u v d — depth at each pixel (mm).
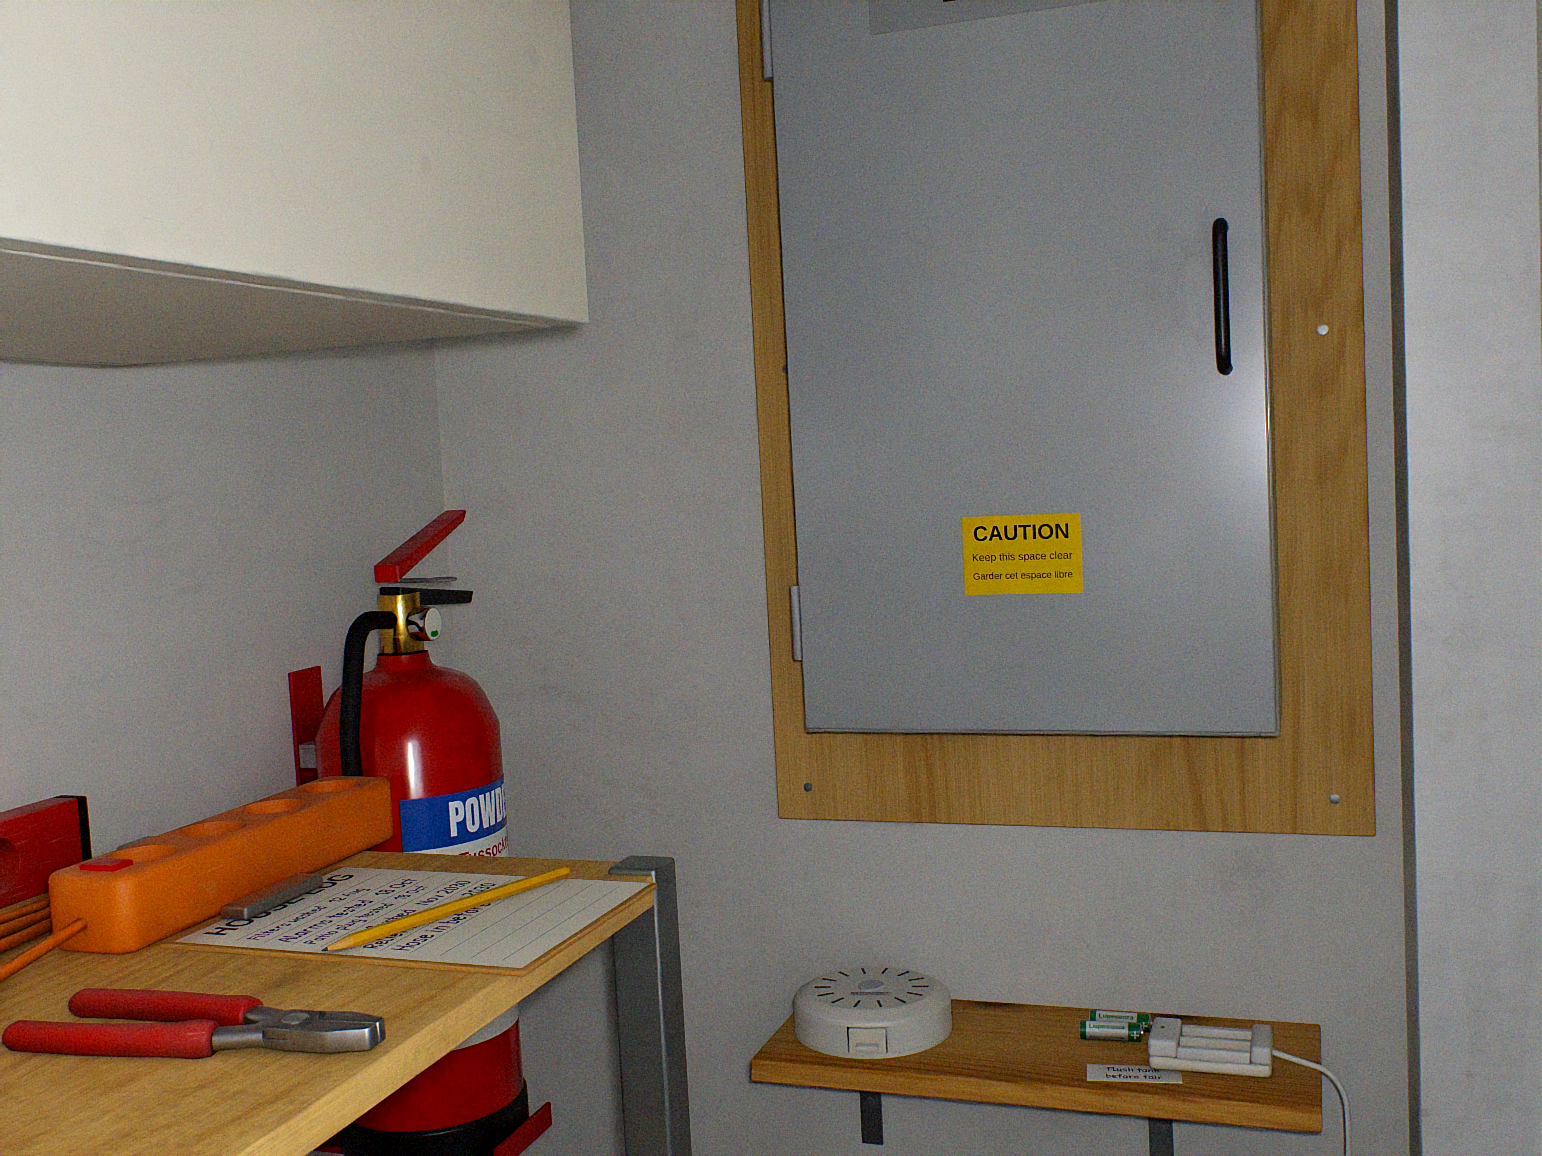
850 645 1223
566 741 1466
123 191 511
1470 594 1036
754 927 1418
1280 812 1238
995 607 1181
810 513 1224
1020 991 1339
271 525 1239
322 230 614
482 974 748
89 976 777
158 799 1111
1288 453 1212
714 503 1394
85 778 1046
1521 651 1029
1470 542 1033
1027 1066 1201
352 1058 648
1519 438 1018
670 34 1368
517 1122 1241
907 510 1198
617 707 1444
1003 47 1142
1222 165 1099
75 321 694
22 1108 613
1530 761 1033
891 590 1208
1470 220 1016
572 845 1473
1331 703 1218
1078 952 1319
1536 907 1040
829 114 1191
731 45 1351
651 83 1378
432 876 924
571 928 804
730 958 1429
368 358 1372
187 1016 691
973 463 1177
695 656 1413
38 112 477
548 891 877
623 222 1399
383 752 1169
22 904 922
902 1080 1202
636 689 1436
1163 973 1297
